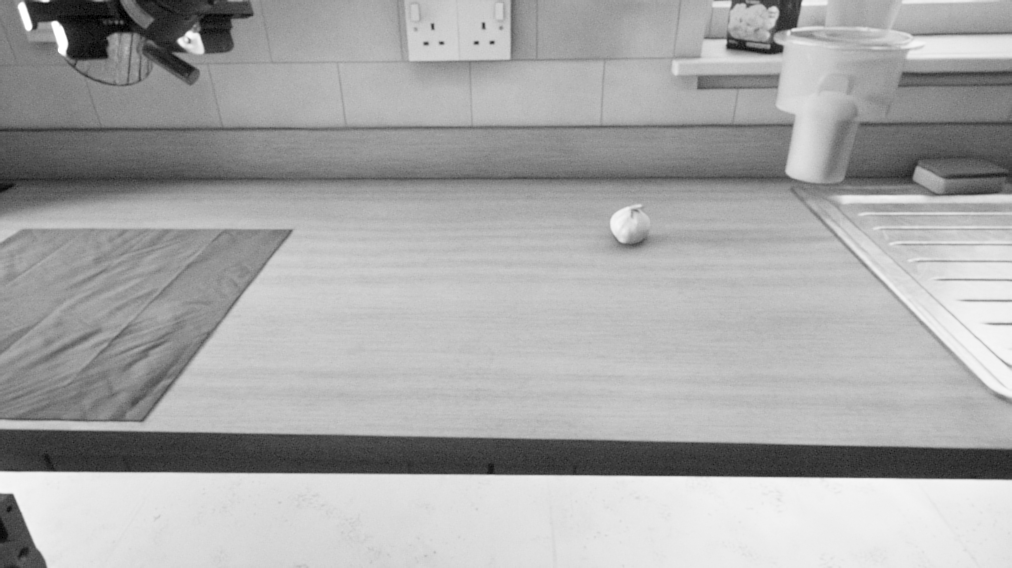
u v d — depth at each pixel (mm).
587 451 504
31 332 647
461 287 711
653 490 440
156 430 517
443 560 395
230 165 1025
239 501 439
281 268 760
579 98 958
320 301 691
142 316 669
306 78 965
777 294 683
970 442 487
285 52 947
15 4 915
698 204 904
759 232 819
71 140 1018
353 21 921
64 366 595
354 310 673
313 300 693
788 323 634
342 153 1005
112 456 562
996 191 907
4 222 899
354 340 624
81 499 444
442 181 1008
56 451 534
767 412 521
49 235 855
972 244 783
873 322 633
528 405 534
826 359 581
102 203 955
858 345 599
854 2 915
